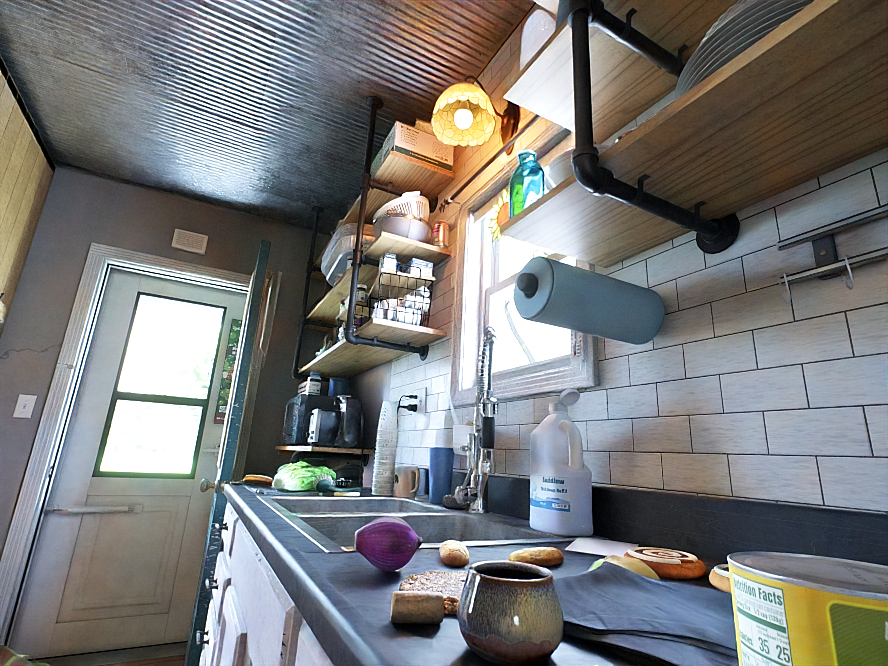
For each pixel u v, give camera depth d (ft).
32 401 7.663
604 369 3.327
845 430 2.030
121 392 8.617
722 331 2.599
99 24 5.673
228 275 9.529
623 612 1.308
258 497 4.336
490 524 3.491
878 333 1.987
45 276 8.121
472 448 3.666
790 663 0.525
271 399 9.466
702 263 2.784
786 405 2.253
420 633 1.216
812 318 2.221
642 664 1.074
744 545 2.240
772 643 0.546
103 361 8.577
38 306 7.985
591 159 2.218
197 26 5.642
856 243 2.113
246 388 7.196
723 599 1.385
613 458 3.119
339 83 6.377
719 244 2.688
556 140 4.396
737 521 2.287
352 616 1.305
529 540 2.688
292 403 7.869
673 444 2.747
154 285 9.245
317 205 9.596
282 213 9.971
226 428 6.951
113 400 8.520
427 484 5.286
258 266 7.292
